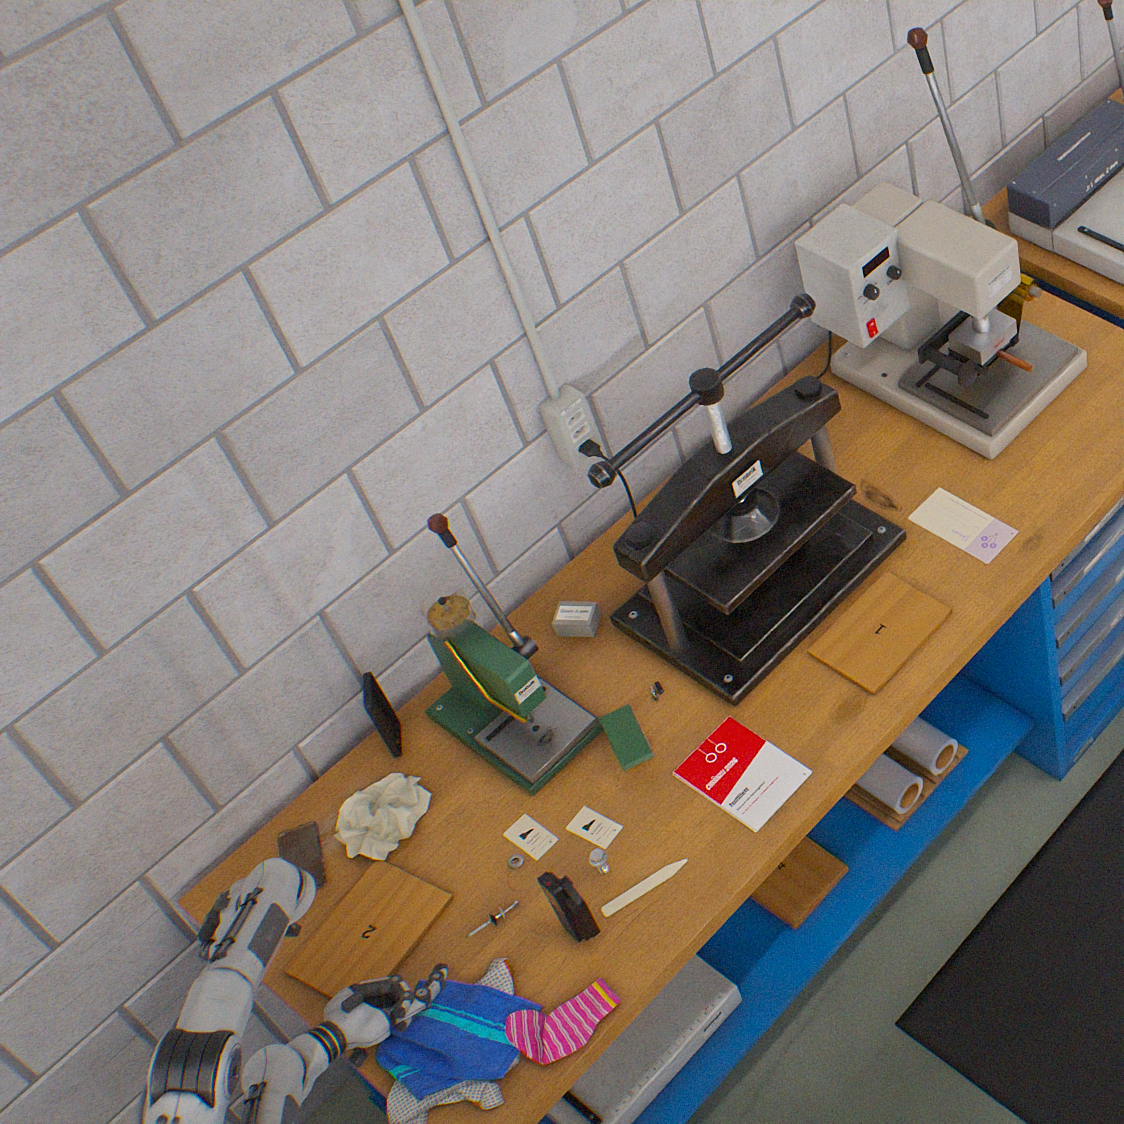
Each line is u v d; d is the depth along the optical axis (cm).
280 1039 352.5
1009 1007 379.3
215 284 268.2
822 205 381.2
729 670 334.2
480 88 293.6
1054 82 436.4
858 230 358.5
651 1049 347.3
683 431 374.8
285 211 272.1
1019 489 365.8
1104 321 398.7
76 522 265.2
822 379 389.8
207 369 272.6
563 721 326.7
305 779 326.8
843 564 347.6
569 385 338.4
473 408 322.1
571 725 326.0
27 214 239.2
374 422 304.4
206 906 308.4
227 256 267.2
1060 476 367.8
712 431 318.5
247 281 272.6
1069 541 357.1
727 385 380.9
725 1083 371.0
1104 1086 366.9
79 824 289.1
